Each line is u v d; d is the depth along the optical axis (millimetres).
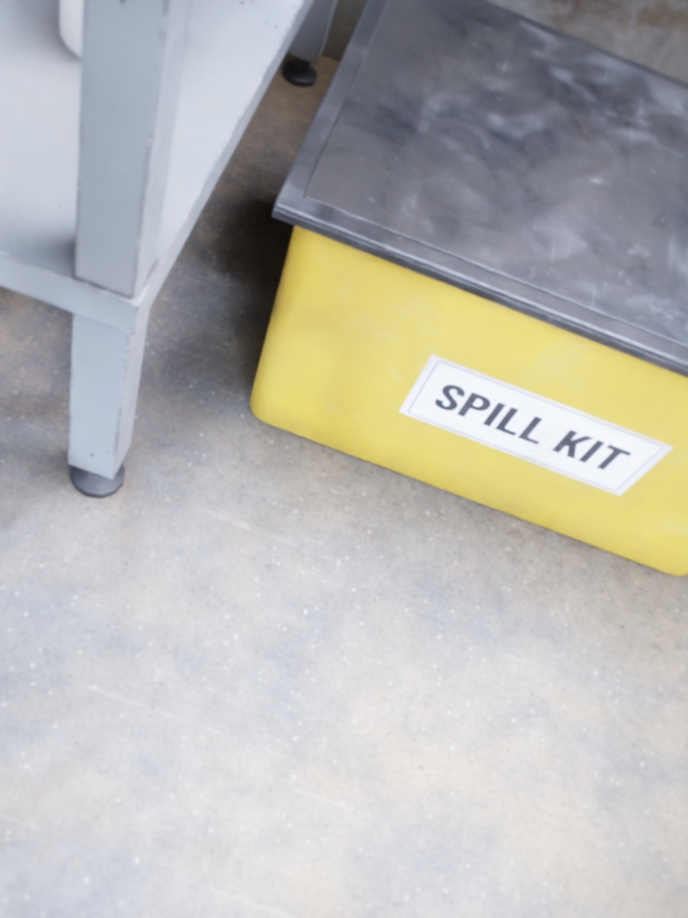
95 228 492
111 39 397
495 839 666
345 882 624
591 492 763
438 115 675
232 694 675
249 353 852
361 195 605
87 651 665
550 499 787
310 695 689
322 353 710
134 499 740
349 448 806
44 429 754
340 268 630
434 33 734
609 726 739
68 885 581
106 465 689
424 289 625
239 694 676
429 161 643
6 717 626
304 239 621
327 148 622
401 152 640
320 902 614
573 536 824
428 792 672
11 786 604
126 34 393
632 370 635
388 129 651
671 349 603
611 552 832
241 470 781
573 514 796
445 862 648
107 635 675
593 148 703
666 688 771
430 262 589
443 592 767
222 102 646
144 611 692
